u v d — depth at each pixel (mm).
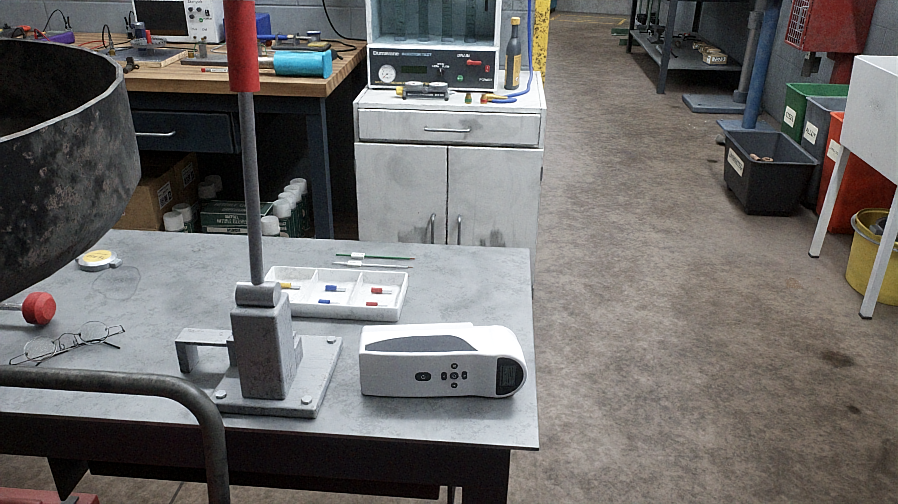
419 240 2413
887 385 2239
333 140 2879
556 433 2022
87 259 1051
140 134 2133
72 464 921
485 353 760
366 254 1102
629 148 4368
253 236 700
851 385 2237
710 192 3717
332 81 2109
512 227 2361
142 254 1094
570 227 3301
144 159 2616
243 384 751
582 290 2767
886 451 1969
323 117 2136
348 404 774
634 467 1903
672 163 4124
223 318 930
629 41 7114
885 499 1810
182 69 2182
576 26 8614
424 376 770
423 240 2412
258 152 2932
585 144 4431
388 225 2398
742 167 3421
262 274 717
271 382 746
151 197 2397
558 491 1823
